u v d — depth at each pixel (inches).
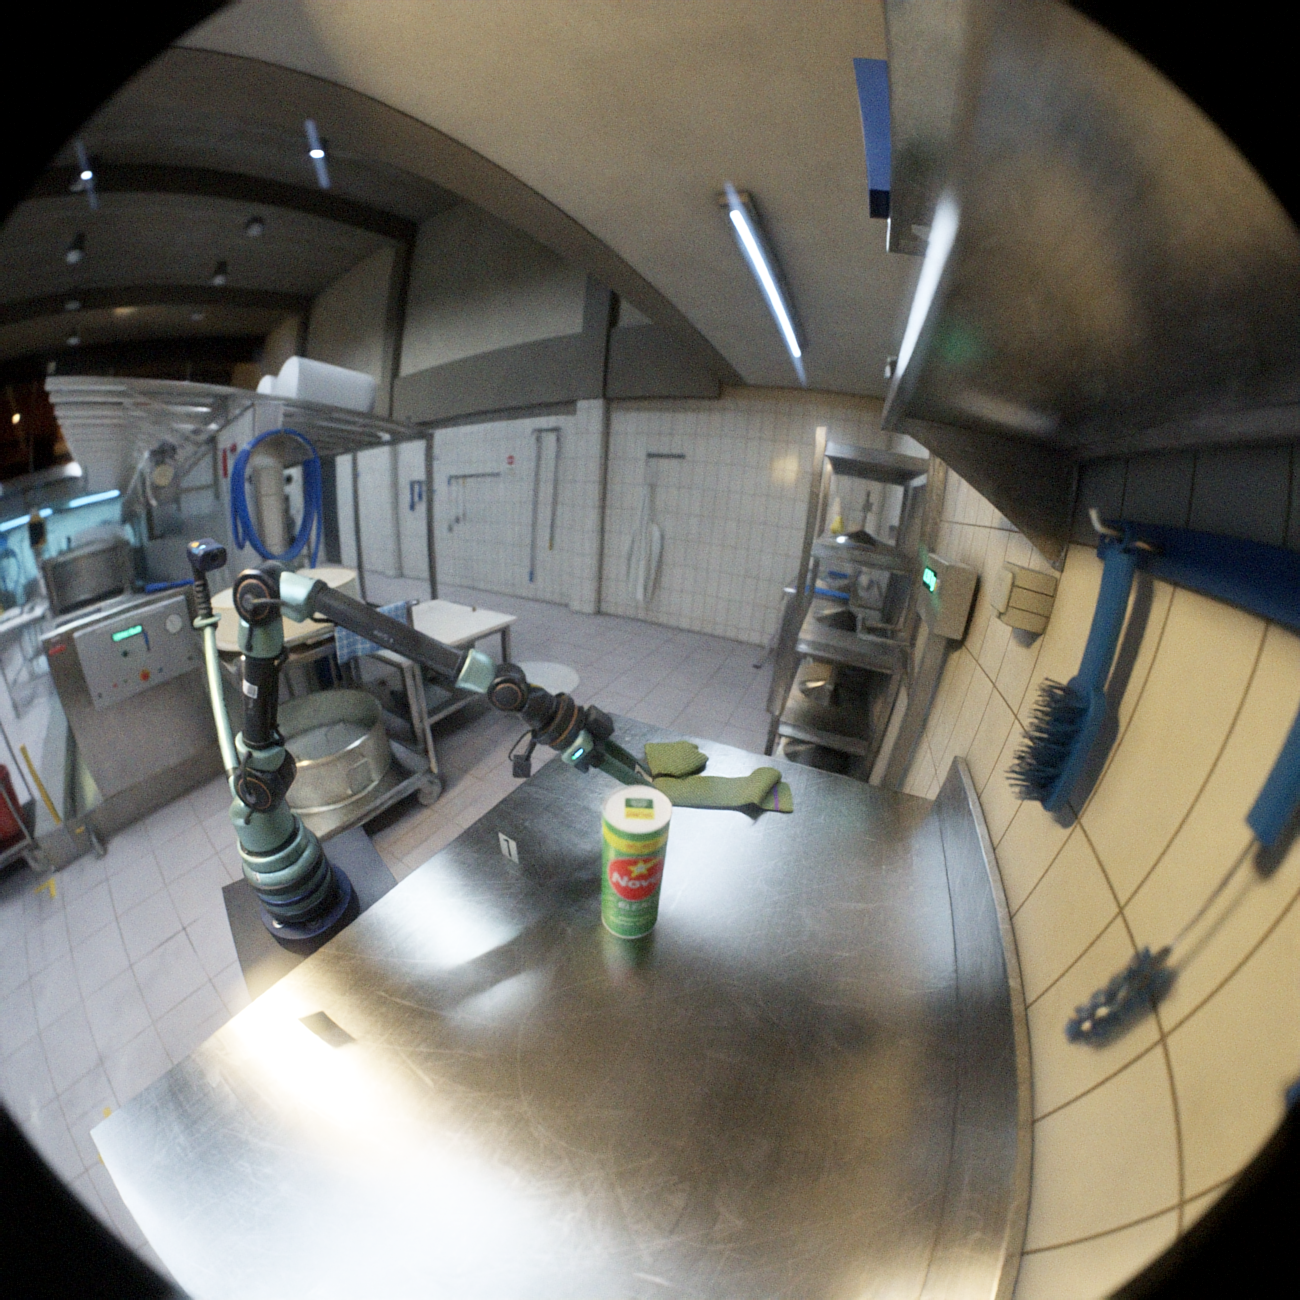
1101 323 4.69
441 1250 4.30
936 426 19.42
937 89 4.33
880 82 7.89
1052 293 4.78
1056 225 2.87
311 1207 3.95
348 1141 6.89
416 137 19.63
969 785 22.30
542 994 14.42
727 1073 11.68
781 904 19.43
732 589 159.23
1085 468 13.31
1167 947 3.68
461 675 17.69
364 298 185.79
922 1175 6.52
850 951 16.60
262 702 15.61
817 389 122.27
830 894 19.93
